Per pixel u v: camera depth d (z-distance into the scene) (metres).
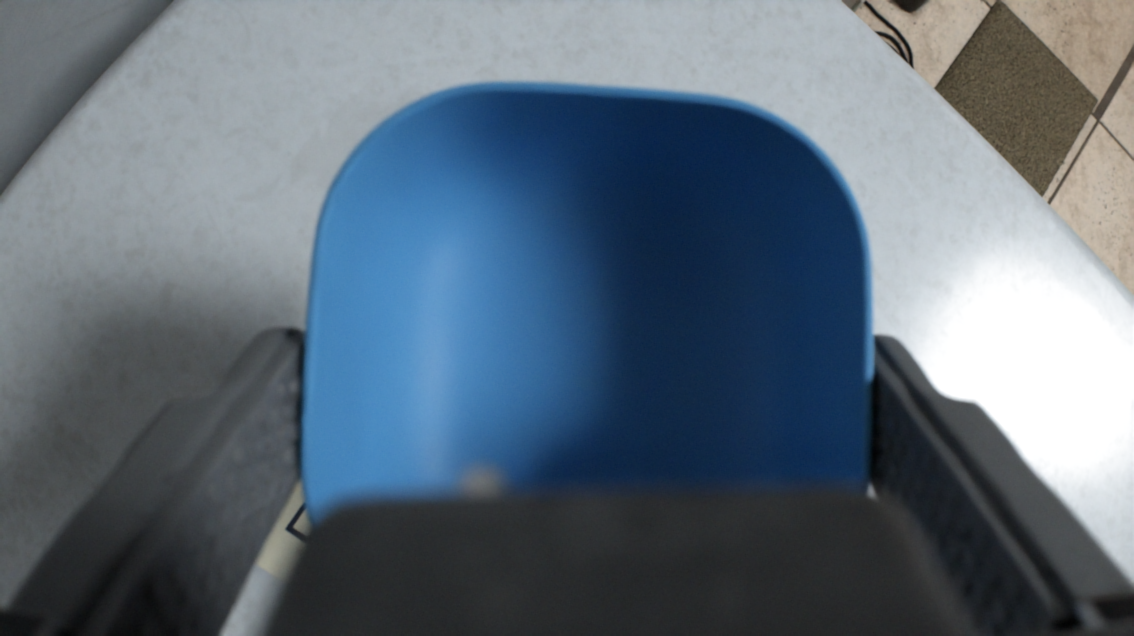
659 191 0.150
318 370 0.111
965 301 0.300
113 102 0.220
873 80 0.296
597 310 0.155
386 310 0.136
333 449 0.116
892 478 0.114
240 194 0.231
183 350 0.223
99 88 0.221
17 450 0.206
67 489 0.210
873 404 0.120
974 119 1.310
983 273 0.303
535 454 0.151
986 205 0.306
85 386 0.214
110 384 0.216
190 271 0.225
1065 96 1.375
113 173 0.220
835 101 0.290
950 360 0.296
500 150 0.136
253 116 0.233
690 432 0.155
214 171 0.229
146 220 0.222
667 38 0.273
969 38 1.331
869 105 0.294
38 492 0.207
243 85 0.233
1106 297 0.321
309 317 0.109
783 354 0.150
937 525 0.099
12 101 0.263
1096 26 1.424
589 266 0.155
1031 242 0.311
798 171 0.128
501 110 0.122
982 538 0.086
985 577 0.085
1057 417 0.309
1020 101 1.343
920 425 0.105
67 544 0.067
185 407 0.091
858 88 0.294
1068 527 0.085
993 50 1.335
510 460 0.151
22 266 0.209
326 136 0.239
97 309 0.216
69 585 0.062
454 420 0.148
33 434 0.208
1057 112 1.366
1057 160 1.356
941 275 0.298
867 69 0.295
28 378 0.208
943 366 0.295
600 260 0.155
